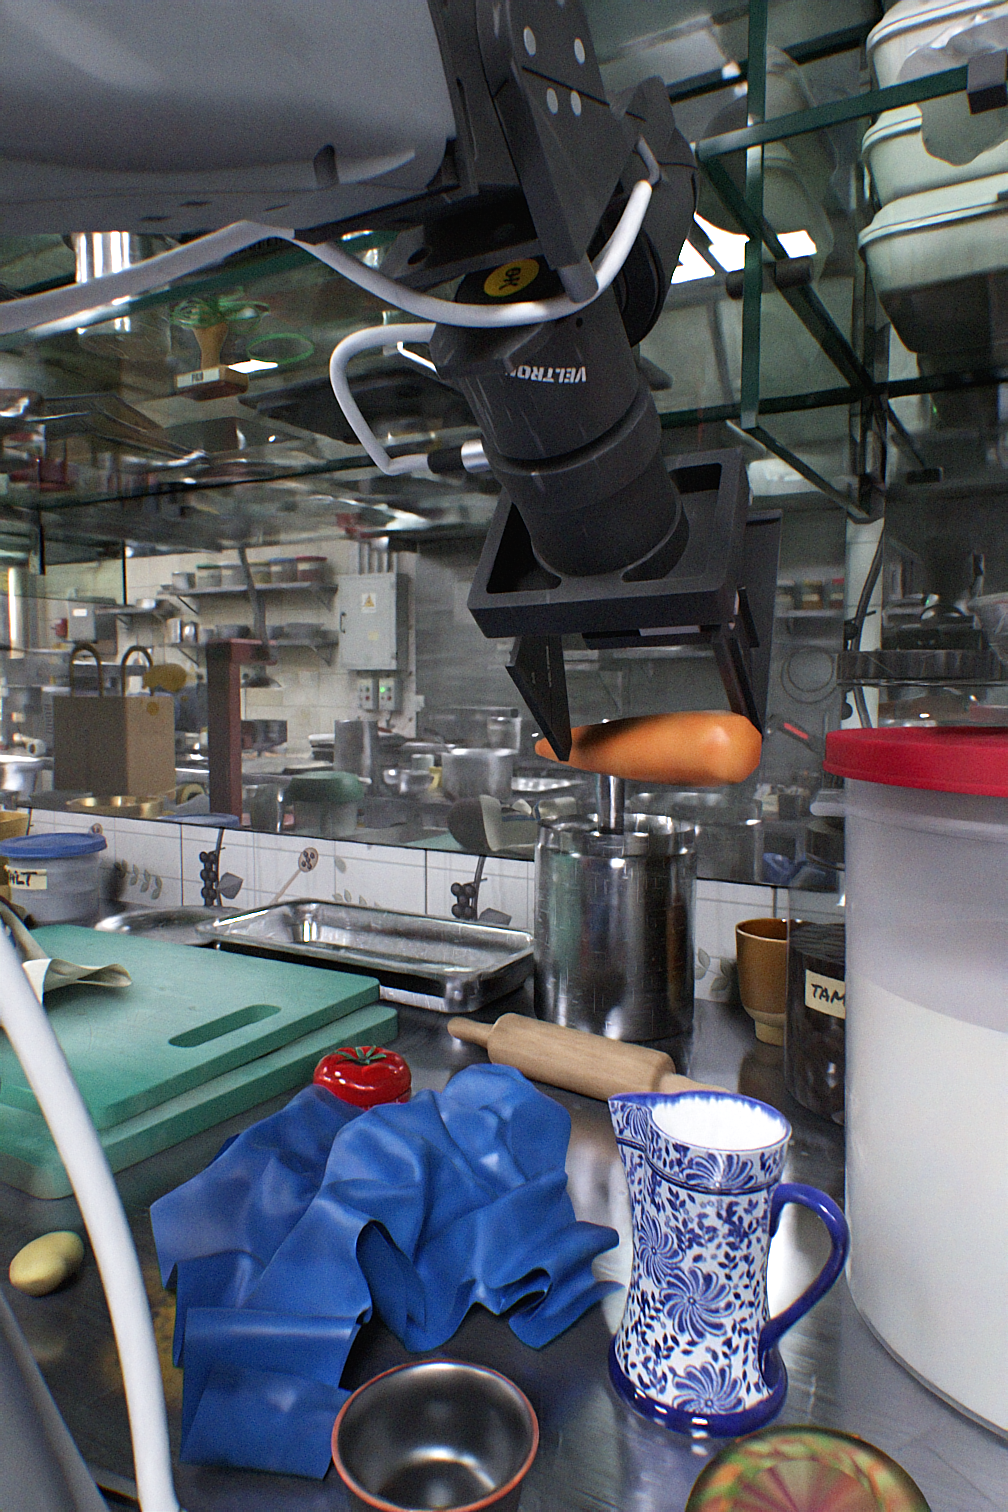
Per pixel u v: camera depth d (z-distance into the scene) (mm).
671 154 338
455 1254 455
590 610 366
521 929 990
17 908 1175
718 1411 382
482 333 292
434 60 220
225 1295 449
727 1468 332
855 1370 420
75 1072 648
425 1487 351
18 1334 161
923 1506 308
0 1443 150
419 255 294
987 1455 374
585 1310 438
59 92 149
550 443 319
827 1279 374
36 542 1378
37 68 146
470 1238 449
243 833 1229
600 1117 664
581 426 315
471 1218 455
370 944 1067
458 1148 507
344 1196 434
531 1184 470
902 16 606
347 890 1151
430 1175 478
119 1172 586
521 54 236
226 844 1244
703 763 390
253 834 1220
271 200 209
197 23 169
